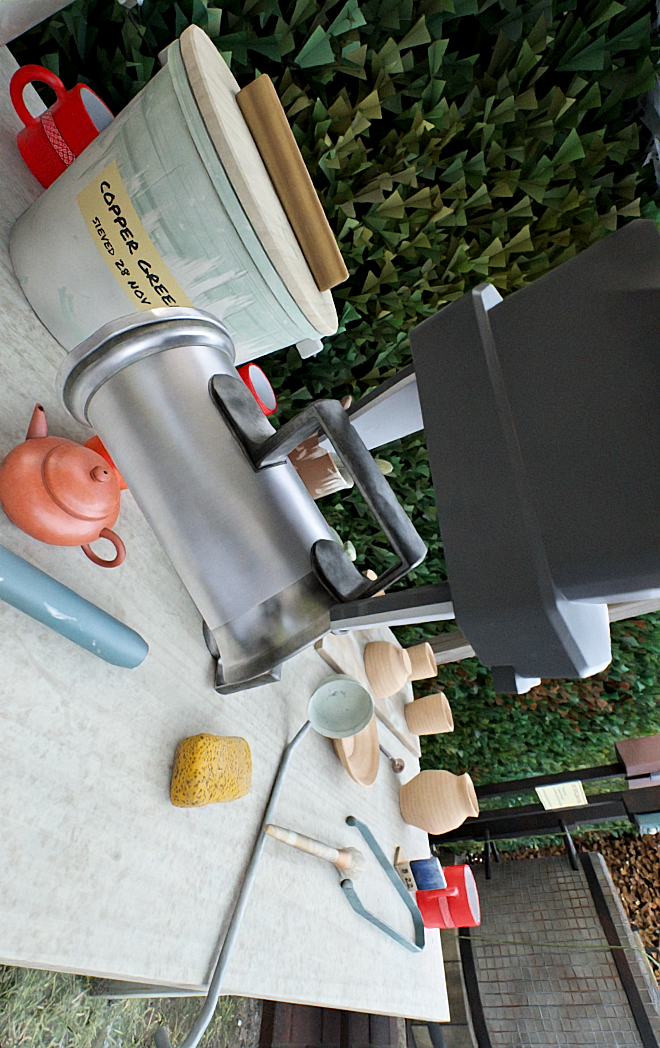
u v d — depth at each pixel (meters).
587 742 2.014
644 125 0.712
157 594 0.419
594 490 0.089
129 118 0.336
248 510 0.168
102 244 0.356
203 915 0.345
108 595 0.366
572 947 1.224
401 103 0.688
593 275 0.098
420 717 0.964
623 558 0.083
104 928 0.276
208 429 0.170
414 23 0.617
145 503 0.176
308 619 0.164
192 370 0.174
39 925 0.245
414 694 1.758
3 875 0.238
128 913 0.292
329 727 0.577
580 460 0.092
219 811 0.397
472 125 0.674
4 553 0.264
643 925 2.682
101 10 0.724
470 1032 1.188
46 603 0.283
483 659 0.105
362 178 0.732
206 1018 0.308
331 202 0.728
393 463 1.056
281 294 0.372
